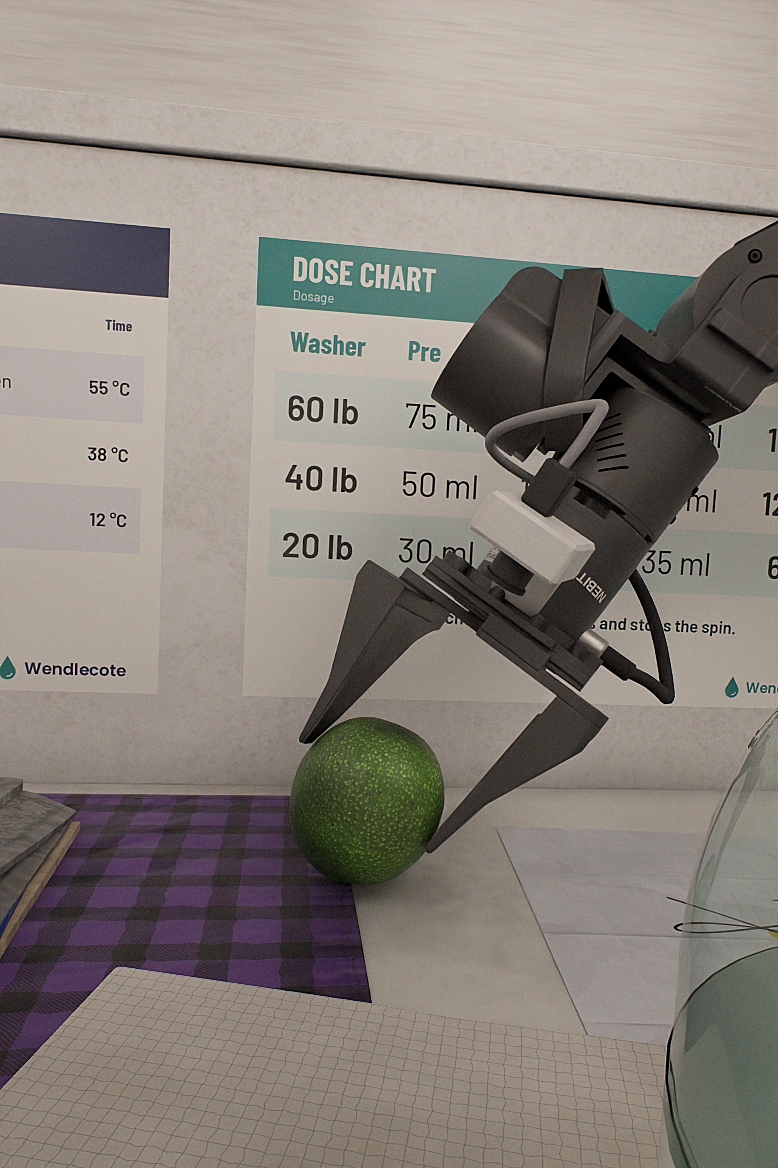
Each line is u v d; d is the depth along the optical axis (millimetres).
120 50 661
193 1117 219
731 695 534
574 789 523
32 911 327
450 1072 243
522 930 334
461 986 291
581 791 520
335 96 683
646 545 355
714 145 725
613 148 715
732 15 718
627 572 357
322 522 493
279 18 673
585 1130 222
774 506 527
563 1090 238
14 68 652
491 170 482
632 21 708
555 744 313
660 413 342
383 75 687
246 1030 257
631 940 329
